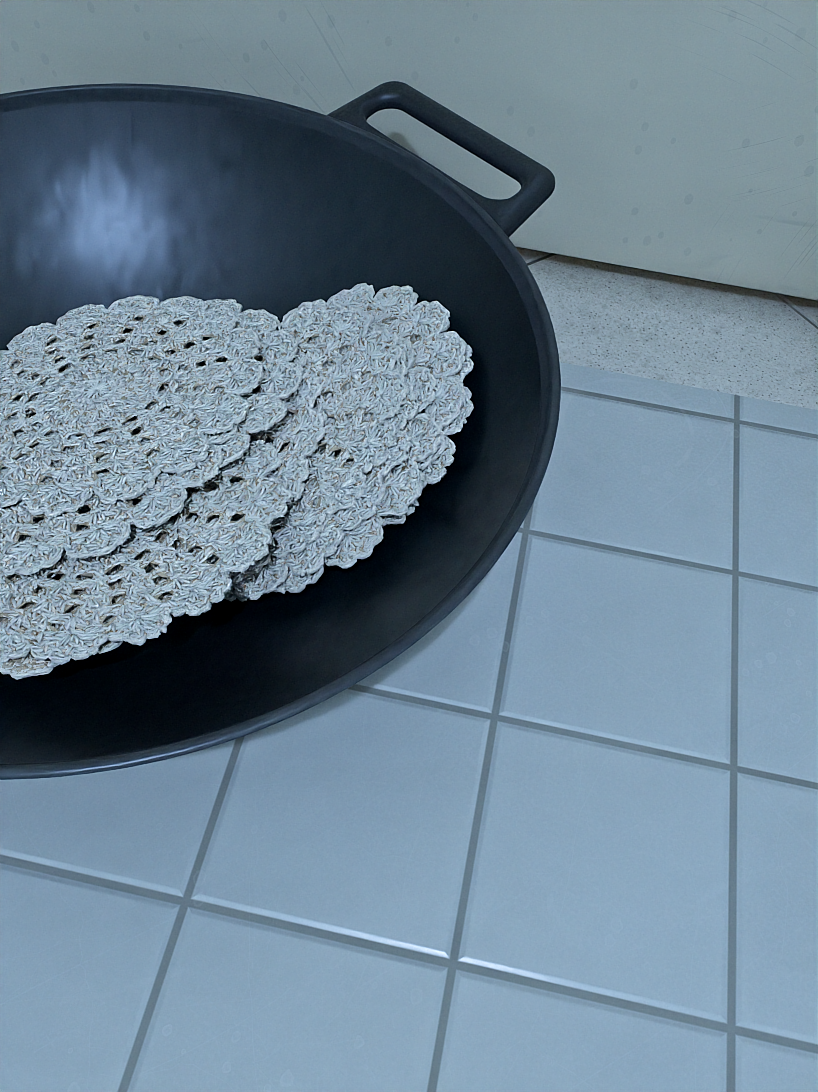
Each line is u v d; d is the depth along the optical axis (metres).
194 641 0.388
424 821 0.383
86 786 0.384
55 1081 0.324
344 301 0.466
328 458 0.406
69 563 0.367
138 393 0.422
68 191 0.484
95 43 0.530
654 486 0.490
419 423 0.402
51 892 0.359
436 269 0.450
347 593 0.383
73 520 0.375
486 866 0.374
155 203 0.491
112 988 0.342
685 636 0.440
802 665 0.435
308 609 0.386
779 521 0.482
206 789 0.386
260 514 0.378
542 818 0.387
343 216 0.476
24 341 0.462
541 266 0.586
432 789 0.391
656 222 0.546
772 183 0.515
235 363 0.427
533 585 0.451
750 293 0.583
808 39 0.456
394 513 0.384
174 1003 0.340
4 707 0.339
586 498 0.483
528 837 0.382
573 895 0.370
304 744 0.399
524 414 0.381
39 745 0.306
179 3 0.503
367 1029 0.339
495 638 0.434
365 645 0.328
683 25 0.462
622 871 0.376
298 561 0.388
